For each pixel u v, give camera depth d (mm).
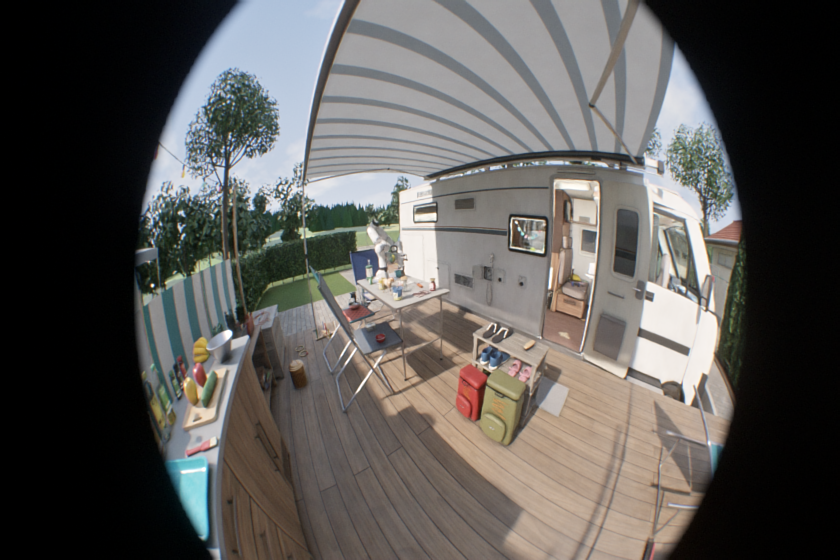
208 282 882
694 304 756
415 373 2078
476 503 898
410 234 4814
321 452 1101
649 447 699
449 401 1719
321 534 580
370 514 797
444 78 874
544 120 1238
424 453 1243
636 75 268
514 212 2647
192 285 568
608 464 829
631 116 601
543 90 848
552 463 1036
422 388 1873
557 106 977
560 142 1605
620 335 1523
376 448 1243
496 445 1274
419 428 1447
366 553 574
